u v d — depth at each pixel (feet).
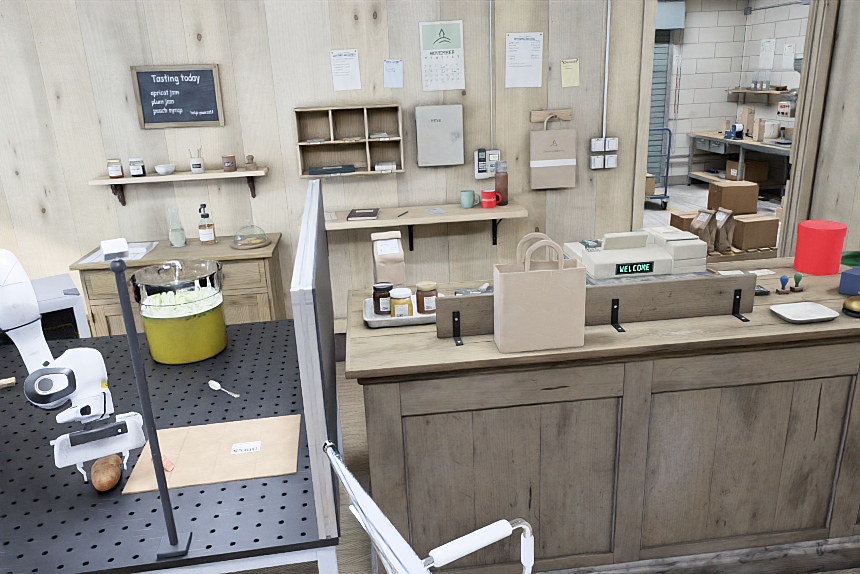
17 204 11.736
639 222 13.082
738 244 18.536
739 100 29.568
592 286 6.505
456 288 7.972
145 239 12.177
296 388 6.804
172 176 11.356
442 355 6.098
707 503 6.989
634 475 6.722
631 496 6.800
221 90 11.515
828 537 7.272
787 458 6.921
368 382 6.023
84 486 5.292
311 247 4.955
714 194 19.367
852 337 6.436
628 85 12.263
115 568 4.380
